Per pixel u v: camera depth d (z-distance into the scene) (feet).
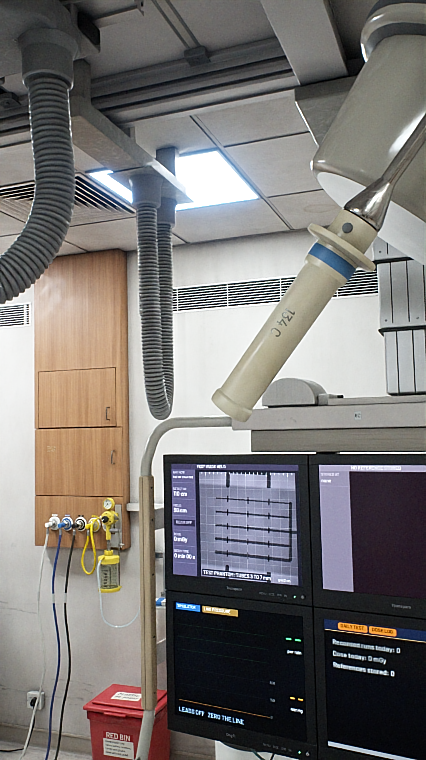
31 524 13.255
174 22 5.644
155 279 7.293
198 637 5.904
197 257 12.354
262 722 5.572
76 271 12.871
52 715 12.820
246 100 6.215
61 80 4.624
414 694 5.006
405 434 5.229
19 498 13.392
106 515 11.924
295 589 5.487
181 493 6.069
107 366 12.502
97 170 8.817
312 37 4.584
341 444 5.471
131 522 12.488
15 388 13.592
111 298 12.563
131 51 6.064
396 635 5.093
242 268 12.030
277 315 1.669
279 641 5.540
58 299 12.975
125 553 12.492
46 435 12.877
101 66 6.303
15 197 9.941
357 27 4.993
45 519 12.767
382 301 5.381
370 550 5.223
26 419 13.451
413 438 5.199
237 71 6.057
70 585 12.859
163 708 11.199
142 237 7.285
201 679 5.867
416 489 5.082
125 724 10.883
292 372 11.586
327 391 11.351
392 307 5.347
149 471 6.155
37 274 4.484
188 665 5.936
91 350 12.645
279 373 11.666
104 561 11.748
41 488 12.842
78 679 12.672
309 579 5.435
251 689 5.636
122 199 9.998
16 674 13.159
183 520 6.043
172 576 6.053
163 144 8.068
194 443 12.144
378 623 5.151
